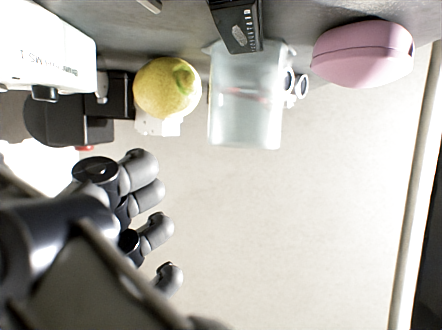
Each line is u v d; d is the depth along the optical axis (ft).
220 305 2.304
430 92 2.017
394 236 2.155
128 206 0.329
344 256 2.196
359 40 0.538
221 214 2.174
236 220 2.178
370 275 2.214
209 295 2.292
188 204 2.170
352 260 2.199
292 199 2.135
